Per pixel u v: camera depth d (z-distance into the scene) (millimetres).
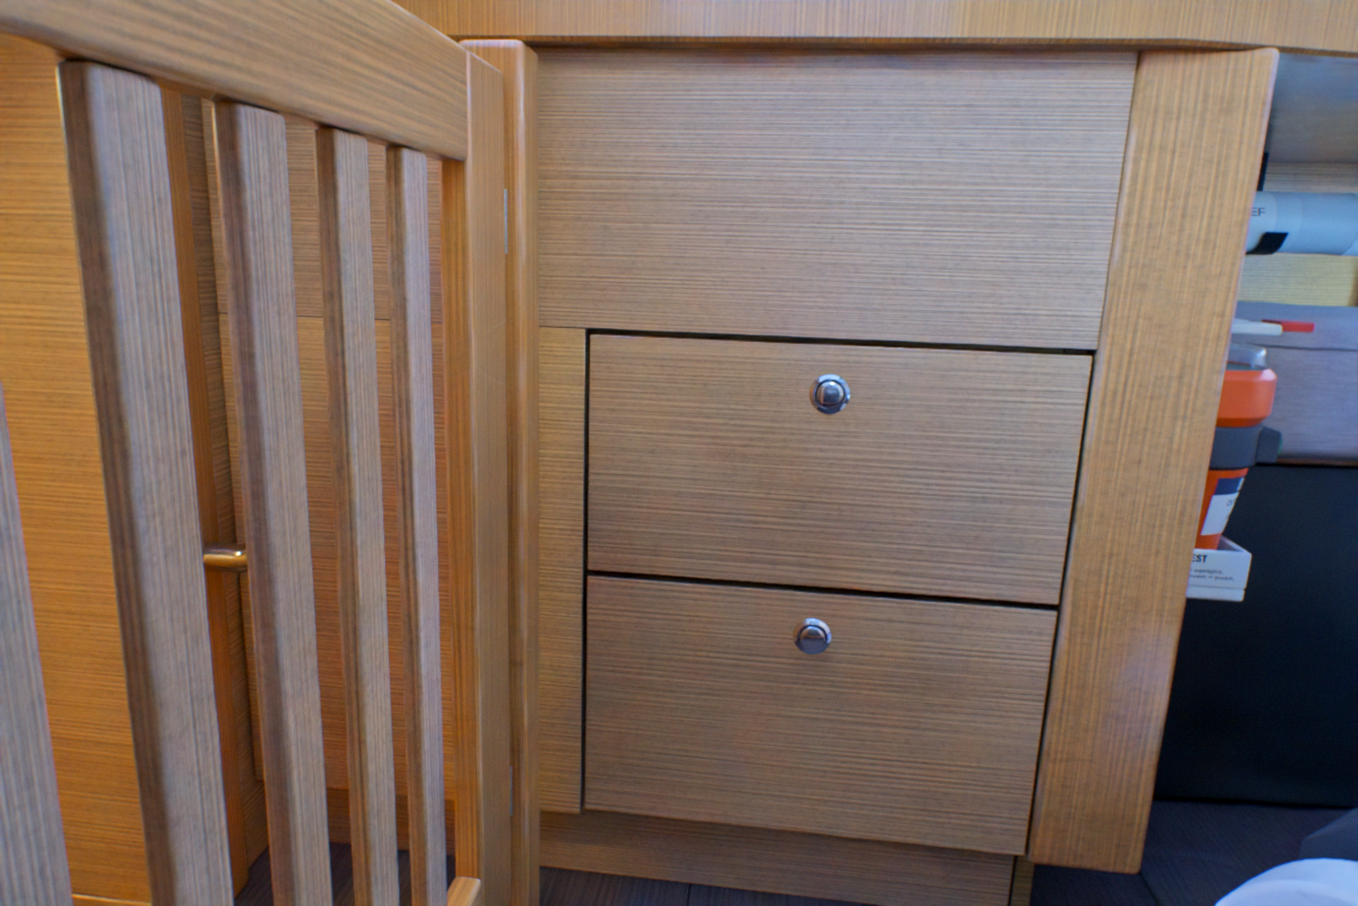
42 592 676
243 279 304
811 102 591
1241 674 864
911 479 637
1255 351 761
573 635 697
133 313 248
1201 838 849
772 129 597
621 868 773
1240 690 868
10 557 212
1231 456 694
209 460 662
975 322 608
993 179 587
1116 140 572
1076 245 589
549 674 707
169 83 262
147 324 254
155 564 263
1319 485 820
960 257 600
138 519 256
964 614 653
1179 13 534
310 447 691
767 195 607
